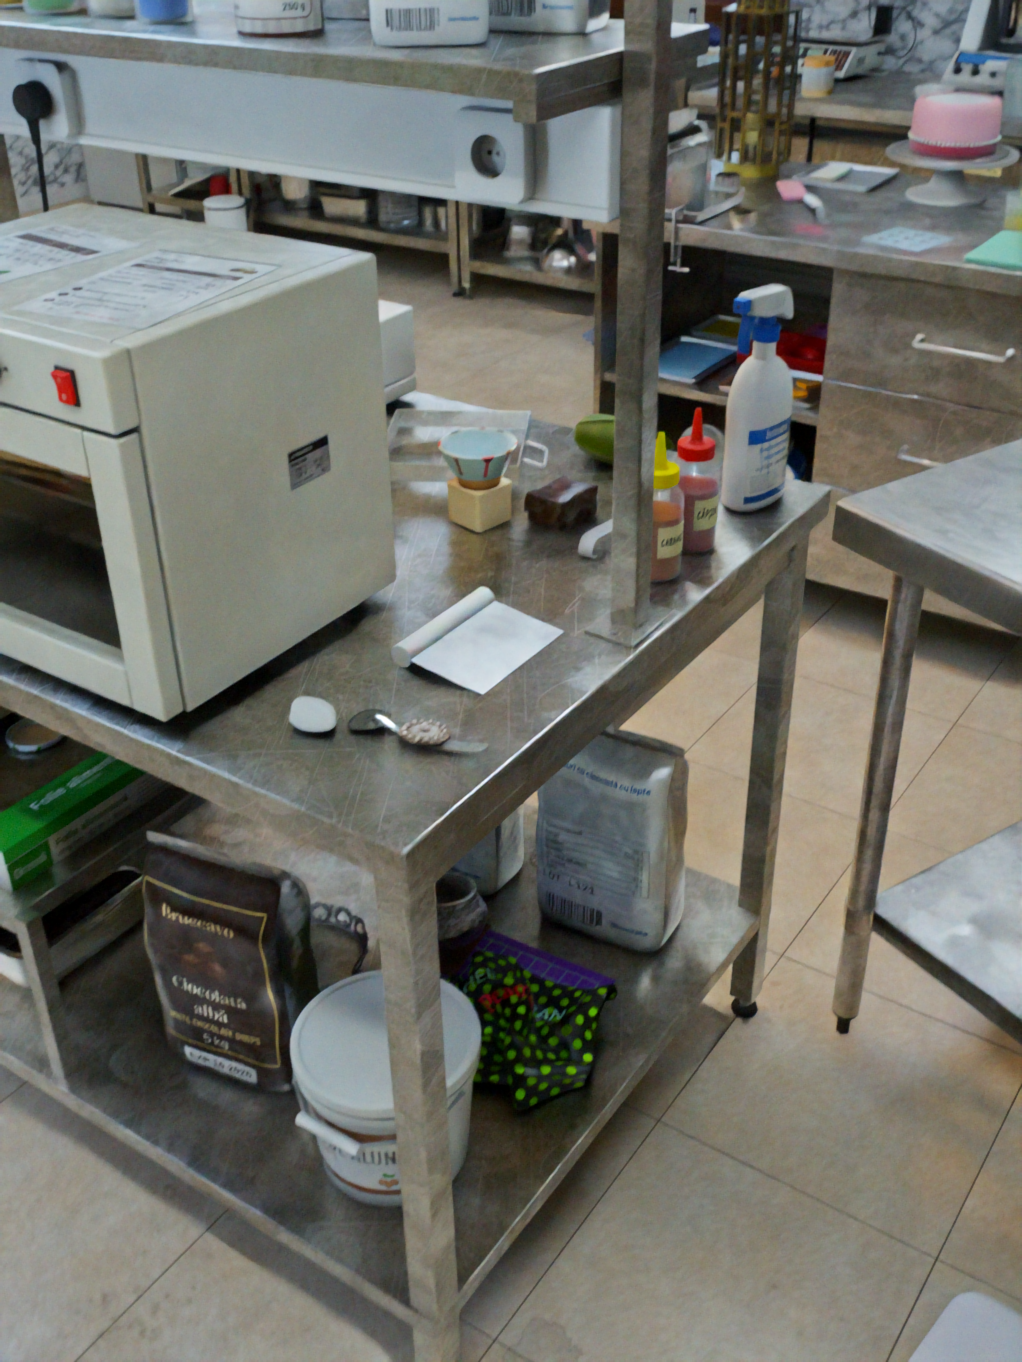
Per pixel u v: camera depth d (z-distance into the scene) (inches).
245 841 91.10
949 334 109.02
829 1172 78.98
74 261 54.86
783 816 106.64
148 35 53.00
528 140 50.54
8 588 60.29
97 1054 75.69
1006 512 68.76
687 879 87.19
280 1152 69.98
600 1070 74.17
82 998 79.28
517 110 45.95
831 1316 71.48
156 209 262.31
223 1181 68.56
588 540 64.89
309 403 54.37
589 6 50.77
